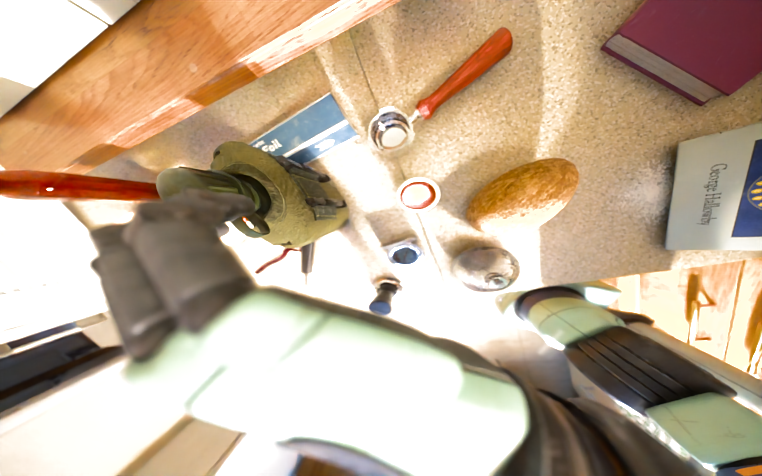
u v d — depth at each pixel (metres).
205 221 0.050
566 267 0.310
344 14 0.190
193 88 0.227
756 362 0.429
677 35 0.187
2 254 0.335
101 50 0.226
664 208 0.260
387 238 0.339
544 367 1.484
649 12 0.184
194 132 0.319
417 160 0.283
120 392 1.128
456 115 0.255
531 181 0.195
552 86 0.230
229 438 1.122
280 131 0.254
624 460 0.051
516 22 0.214
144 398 1.200
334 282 0.394
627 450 0.051
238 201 0.073
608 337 0.297
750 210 0.209
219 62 0.213
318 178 0.255
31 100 0.265
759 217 0.207
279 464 1.220
